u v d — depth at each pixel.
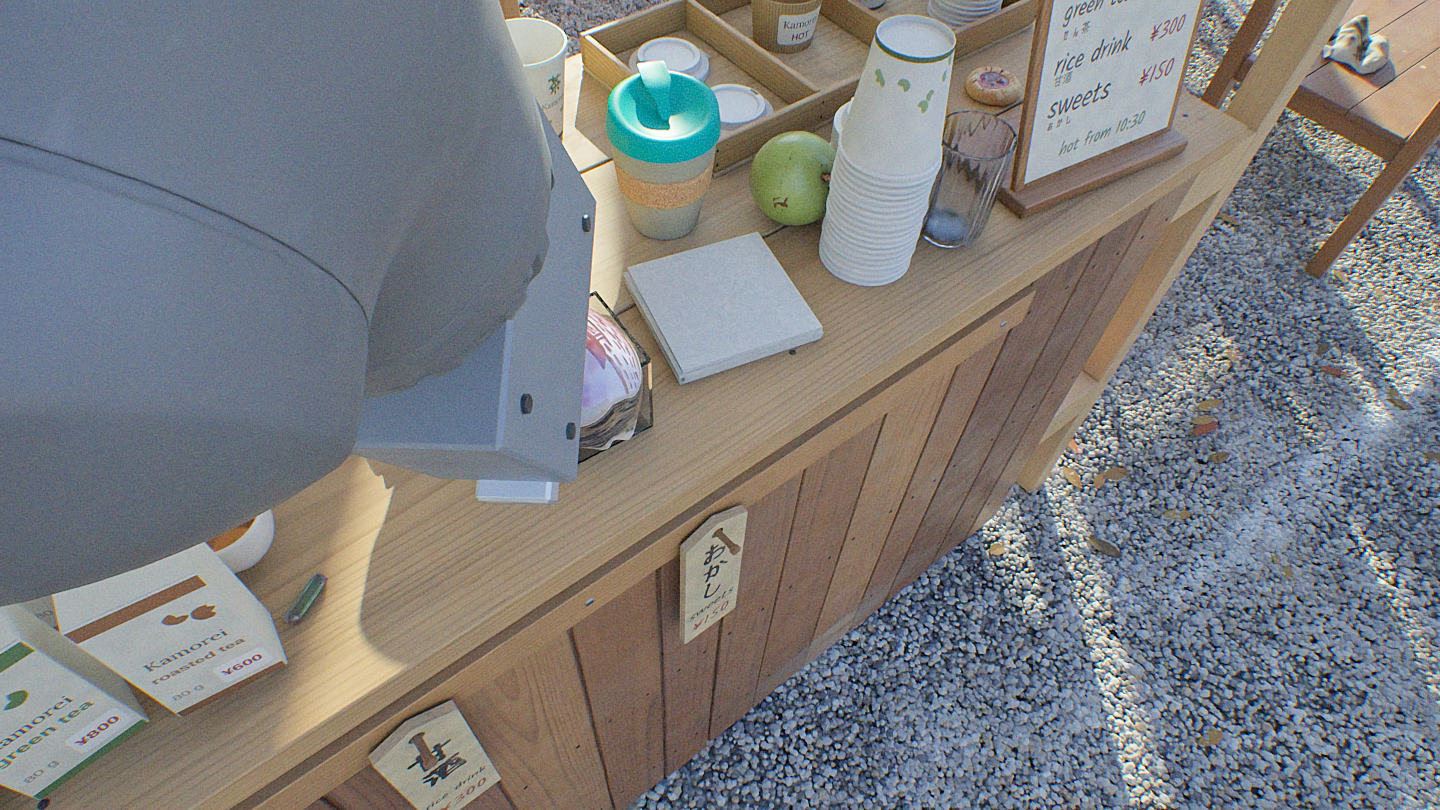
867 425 0.781
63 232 0.070
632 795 1.213
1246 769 1.357
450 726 0.610
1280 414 1.786
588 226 0.312
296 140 0.089
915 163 0.645
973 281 0.750
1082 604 1.516
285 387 0.090
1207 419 1.767
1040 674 1.438
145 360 0.076
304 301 0.094
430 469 0.288
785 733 1.378
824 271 0.750
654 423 0.647
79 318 0.071
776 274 0.720
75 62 0.071
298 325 0.092
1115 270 1.009
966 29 0.920
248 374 0.085
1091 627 1.489
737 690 1.193
